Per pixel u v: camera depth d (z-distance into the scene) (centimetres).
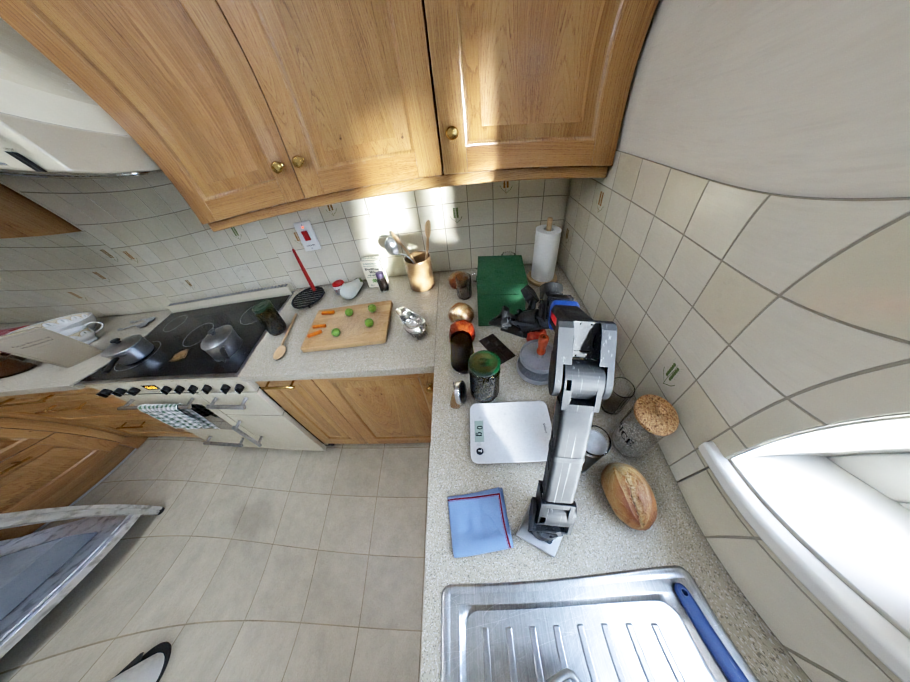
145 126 56.9
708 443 41.5
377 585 105.4
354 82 53.0
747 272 34.0
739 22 34.3
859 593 28.9
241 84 51.6
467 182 73.3
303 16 44.9
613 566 42.4
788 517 32.6
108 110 55.5
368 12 44.6
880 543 31.3
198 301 132.0
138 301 136.4
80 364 108.8
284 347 98.8
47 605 105.0
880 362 24.4
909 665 26.6
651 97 48.3
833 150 26.7
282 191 70.8
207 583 108.4
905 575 29.8
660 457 55.7
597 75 51.9
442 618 39.9
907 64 24.6
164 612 104.0
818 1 29.0
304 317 113.8
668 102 44.5
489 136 63.1
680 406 50.5
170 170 63.6
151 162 63.3
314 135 61.1
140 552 121.0
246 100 53.7
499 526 50.2
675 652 34.8
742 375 35.9
